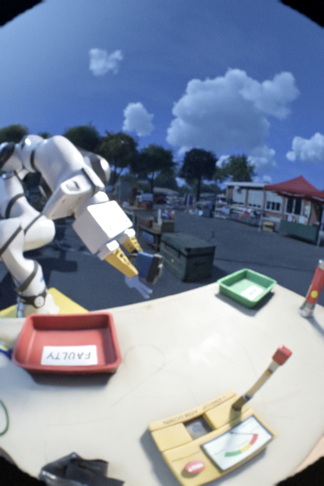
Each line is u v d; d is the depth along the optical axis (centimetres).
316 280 34.9
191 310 45.1
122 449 9.0
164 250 257.5
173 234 264.7
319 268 34.3
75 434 9.5
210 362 27.2
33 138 36.0
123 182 546.1
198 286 201.9
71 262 240.7
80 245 327.1
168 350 30.7
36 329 28.8
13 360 15.8
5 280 153.2
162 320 40.5
